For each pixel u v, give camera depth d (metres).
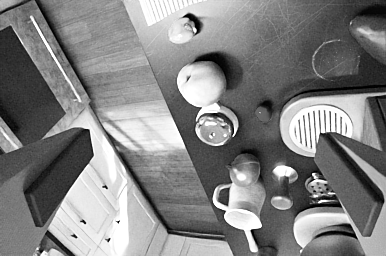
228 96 0.535
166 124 1.946
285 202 0.547
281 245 0.827
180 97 0.572
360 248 0.557
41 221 0.055
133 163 2.365
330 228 0.641
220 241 2.585
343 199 0.061
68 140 0.071
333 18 0.387
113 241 2.089
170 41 0.495
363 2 0.360
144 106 1.896
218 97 0.468
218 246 2.550
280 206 0.559
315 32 0.409
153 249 2.567
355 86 0.443
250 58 0.471
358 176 0.056
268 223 0.769
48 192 0.058
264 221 0.768
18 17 1.416
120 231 2.174
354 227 0.059
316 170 0.589
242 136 0.590
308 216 0.650
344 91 0.441
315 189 0.608
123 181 2.256
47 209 0.057
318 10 0.387
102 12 1.517
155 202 2.679
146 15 0.473
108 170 2.103
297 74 0.463
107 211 2.052
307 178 0.613
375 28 0.330
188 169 2.195
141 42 0.513
